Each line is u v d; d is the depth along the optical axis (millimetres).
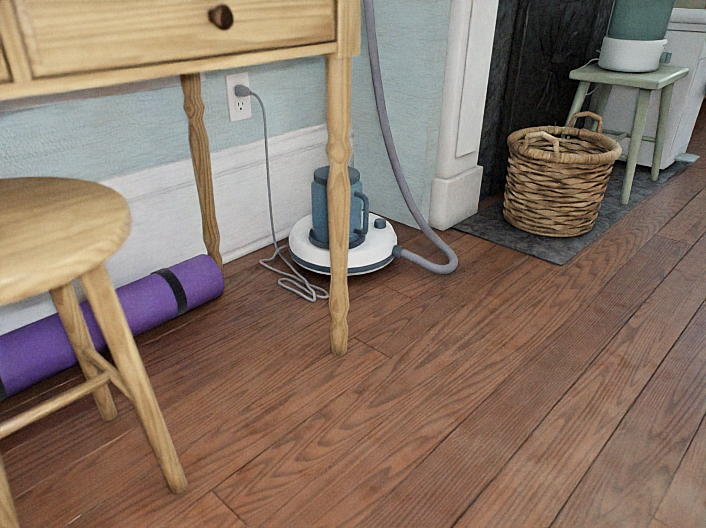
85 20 577
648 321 1291
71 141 1146
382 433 979
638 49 1771
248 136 1474
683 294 1397
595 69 1875
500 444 960
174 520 827
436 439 968
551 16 1804
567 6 1863
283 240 1640
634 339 1230
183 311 1260
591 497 870
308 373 1117
